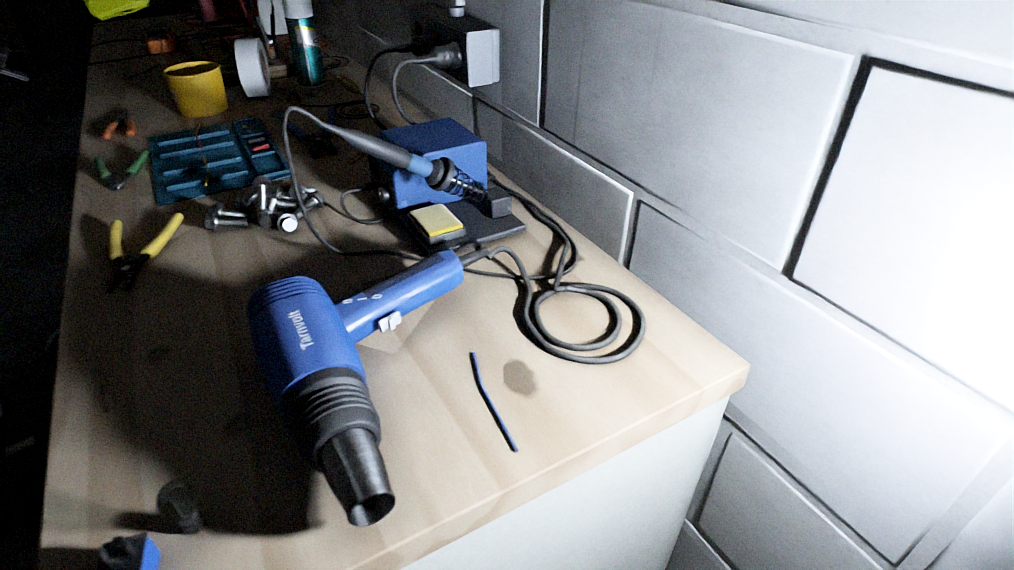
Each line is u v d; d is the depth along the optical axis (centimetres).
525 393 52.6
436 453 47.2
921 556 46.0
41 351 186.7
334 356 46.0
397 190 74.2
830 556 54.6
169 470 45.8
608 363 55.5
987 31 32.0
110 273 68.2
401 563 42.3
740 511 64.5
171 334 59.2
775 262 50.0
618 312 61.0
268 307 50.5
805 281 47.8
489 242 73.7
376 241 73.9
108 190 86.0
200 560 39.8
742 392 58.6
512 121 83.4
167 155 94.6
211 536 41.2
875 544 49.6
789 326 50.8
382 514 40.4
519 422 49.8
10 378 153.4
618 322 59.7
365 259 70.6
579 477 51.8
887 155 38.9
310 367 44.9
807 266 47.2
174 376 54.3
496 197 74.2
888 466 46.2
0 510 129.1
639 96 58.7
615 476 55.7
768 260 50.6
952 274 37.5
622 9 57.1
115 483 44.8
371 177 82.4
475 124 95.1
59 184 286.9
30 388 150.4
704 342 58.2
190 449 47.5
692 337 58.8
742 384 57.0
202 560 39.8
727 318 57.3
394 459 46.7
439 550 46.1
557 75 70.2
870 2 36.9
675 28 51.9
